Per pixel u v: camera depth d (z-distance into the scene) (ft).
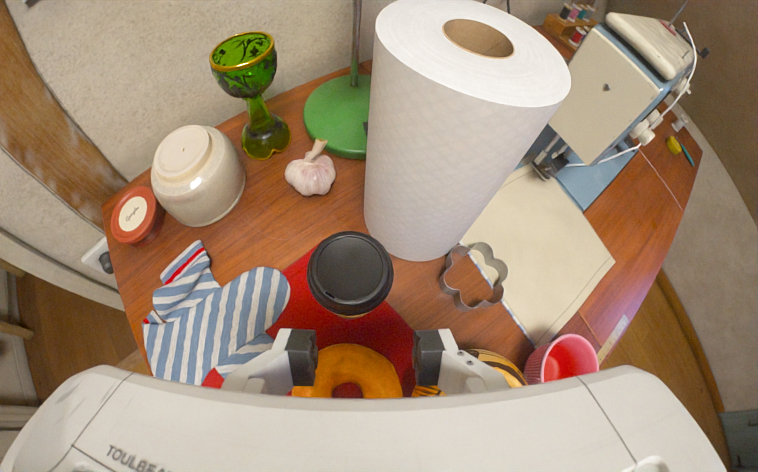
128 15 0.569
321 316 1.017
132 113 0.906
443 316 1.077
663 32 0.700
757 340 2.492
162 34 0.741
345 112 1.243
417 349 0.383
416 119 0.519
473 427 0.215
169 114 1.064
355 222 1.155
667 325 4.013
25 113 0.447
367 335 1.017
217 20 0.862
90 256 1.195
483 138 0.509
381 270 0.741
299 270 1.060
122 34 0.610
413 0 0.533
